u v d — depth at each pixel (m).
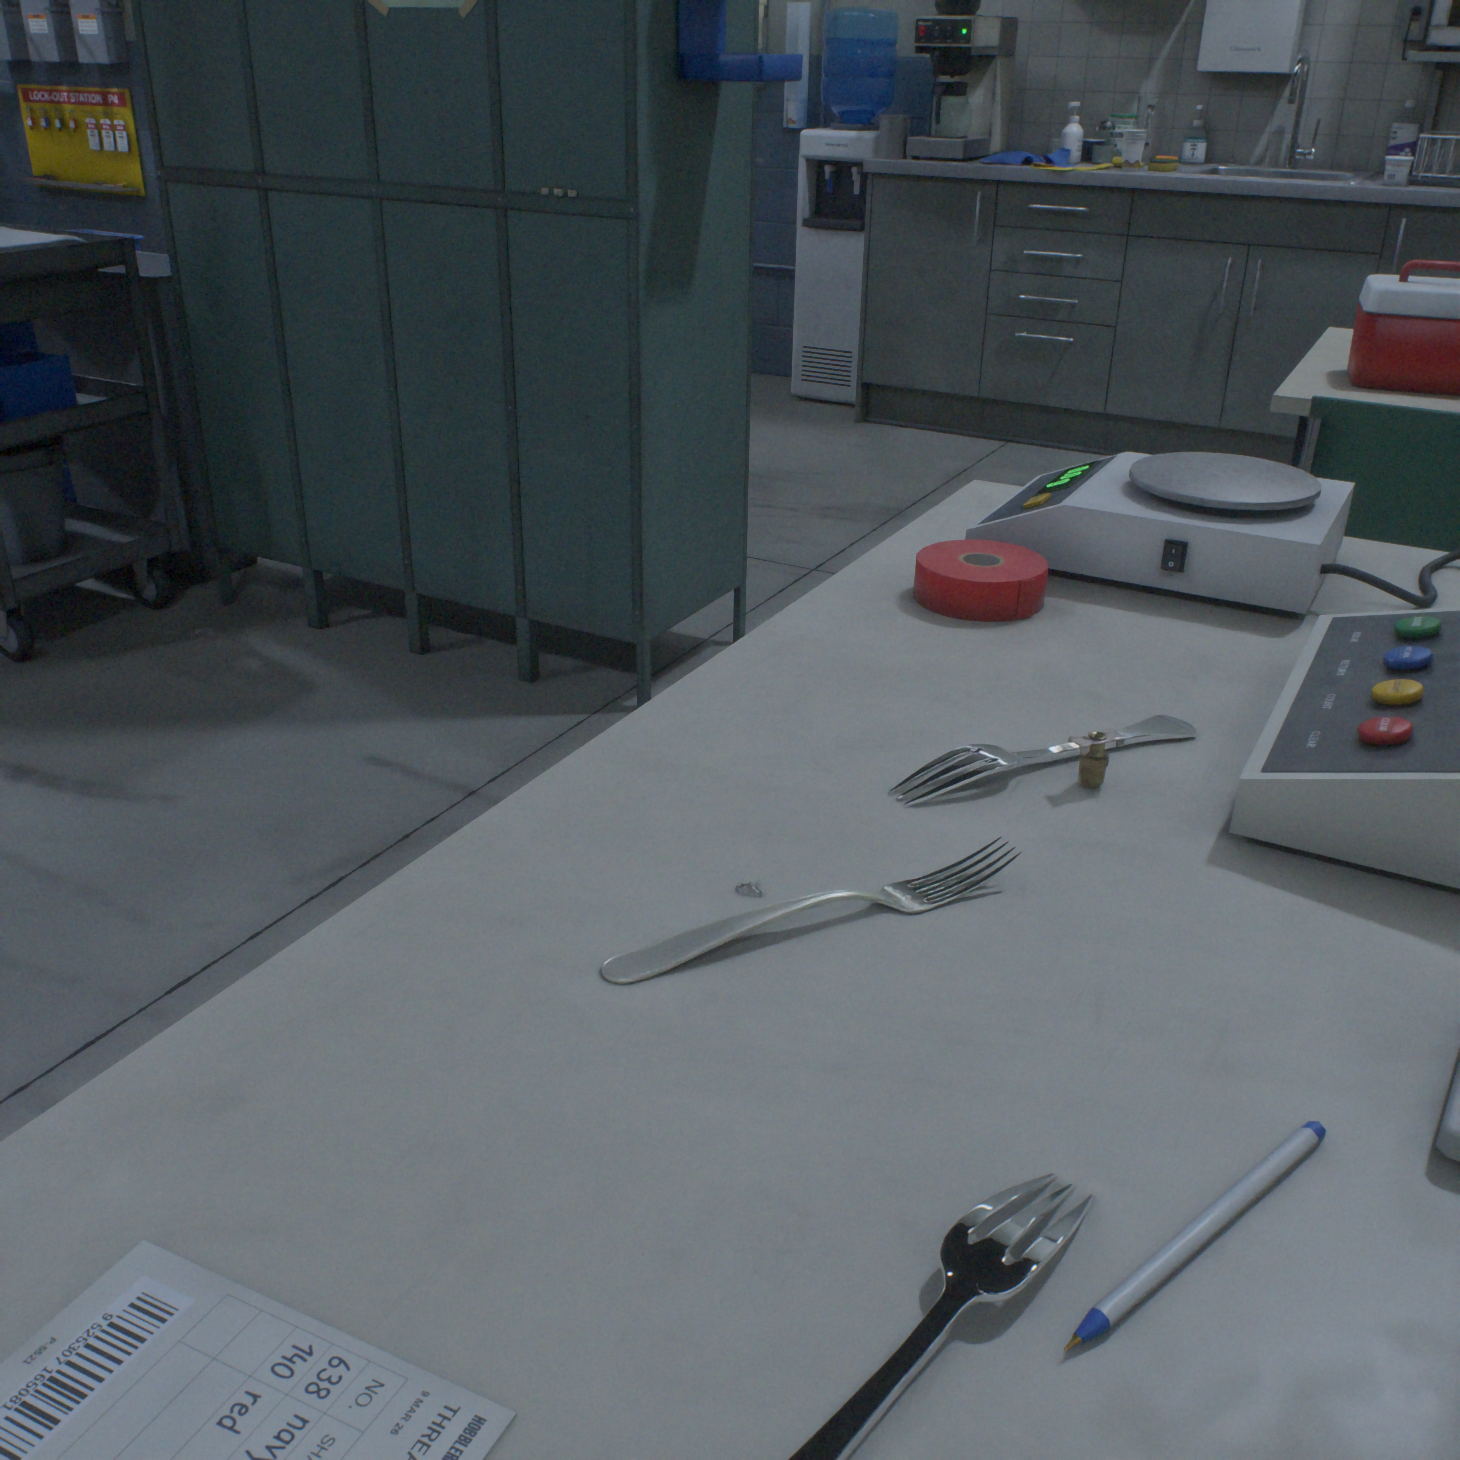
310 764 2.750
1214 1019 0.564
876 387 5.275
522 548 2.979
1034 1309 0.433
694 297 2.795
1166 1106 0.517
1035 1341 0.422
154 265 3.601
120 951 2.182
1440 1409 0.403
